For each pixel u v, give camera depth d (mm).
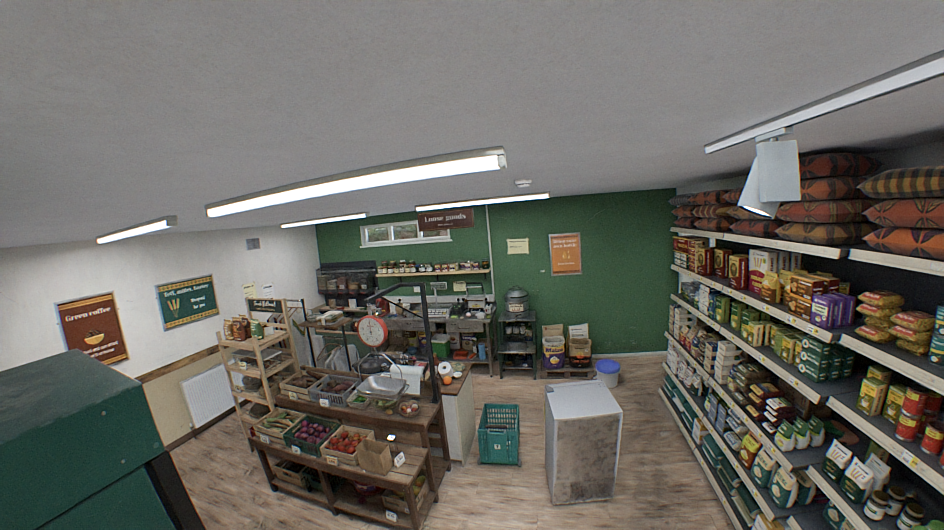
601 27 300
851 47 251
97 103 268
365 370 2671
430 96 485
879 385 708
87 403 384
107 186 625
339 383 2516
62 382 442
